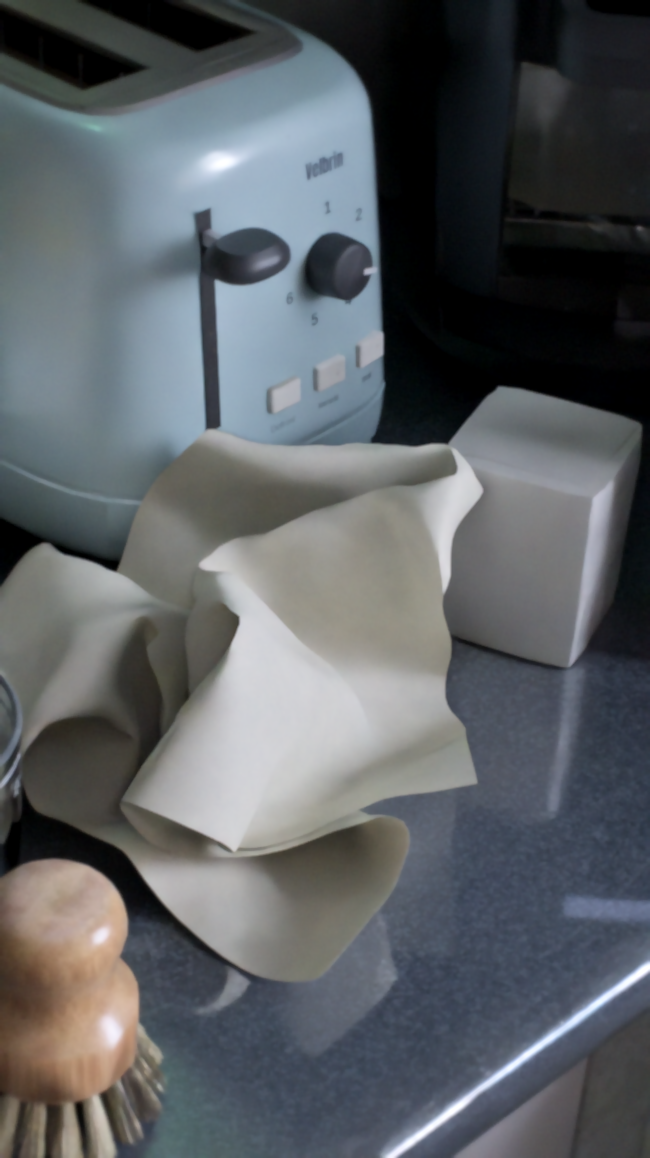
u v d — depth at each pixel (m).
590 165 1.015
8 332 0.827
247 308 0.824
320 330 0.860
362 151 0.845
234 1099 0.667
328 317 0.861
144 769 0.708
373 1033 0.692
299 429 0.874
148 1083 0.659
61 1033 0.620
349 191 0.844
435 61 0.898
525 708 0.832
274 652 0.729
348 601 0.809
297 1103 0.667
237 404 0.840
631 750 0.814
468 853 0.763
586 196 0.983
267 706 0.722
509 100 0.903
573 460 0.826
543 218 0.951
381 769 0.791
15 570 0.822
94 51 0.841
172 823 0.735
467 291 0.949
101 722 0.749
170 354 0.810
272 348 0.843
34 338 0.820
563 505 0.811
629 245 0.955
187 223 0.788
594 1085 0.789
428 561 0.785
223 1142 0.653
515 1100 0.696
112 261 0.790
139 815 0.724
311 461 0.808
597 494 0.809
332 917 0.724
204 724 0.708
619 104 1.079
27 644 0.760
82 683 0.737
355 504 0.793
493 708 0.831
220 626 0.732
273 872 0.745
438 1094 0.674
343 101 0.829
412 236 0.958
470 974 0.716
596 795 0.792
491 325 0.955
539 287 0.949
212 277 0.776
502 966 0.719
